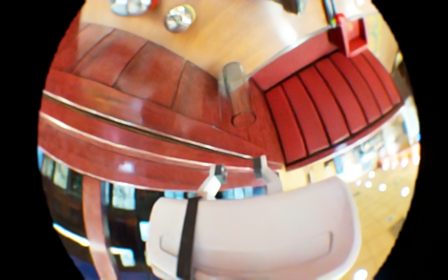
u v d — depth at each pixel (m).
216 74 0.365
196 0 0.136
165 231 0.074
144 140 0.143
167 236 0.072
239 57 0.312
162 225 0.079
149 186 0.155
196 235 0.068
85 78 0.057
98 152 0.095
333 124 0.456
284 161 0.646
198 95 0.279
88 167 0.072
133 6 0.056
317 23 0.155
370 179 2.304
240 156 0.326
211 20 0.195
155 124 0.165
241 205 0.077
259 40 0.257
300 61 0.565
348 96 0.372
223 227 0.069
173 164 0.198
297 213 0.057
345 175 4.755
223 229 0.067
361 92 0.291
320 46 0.417
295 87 0.651
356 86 0.315
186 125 0.215
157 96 0.187
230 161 0.276
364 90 0.269
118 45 0.115
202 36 0.235
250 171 0.362
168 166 0.196
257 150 0.405
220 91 0.368
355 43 0.185
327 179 0.062
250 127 0.441
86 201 0.052
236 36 0.246
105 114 0.095
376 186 1.342
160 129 0.170
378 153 2.510
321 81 0.509
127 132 0.123
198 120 0.252
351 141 0.354
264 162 0.109
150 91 0.177
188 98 0.250
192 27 0.204
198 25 0.202
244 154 0.332
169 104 0.205
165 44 0.226
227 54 0.299
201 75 0.319
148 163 0.167
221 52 0.291
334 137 0.447
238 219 0.070
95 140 0.079
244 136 0.382
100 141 0.085
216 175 0.118
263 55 0.305
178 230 0.074
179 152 0.185
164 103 0.196
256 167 0.108
